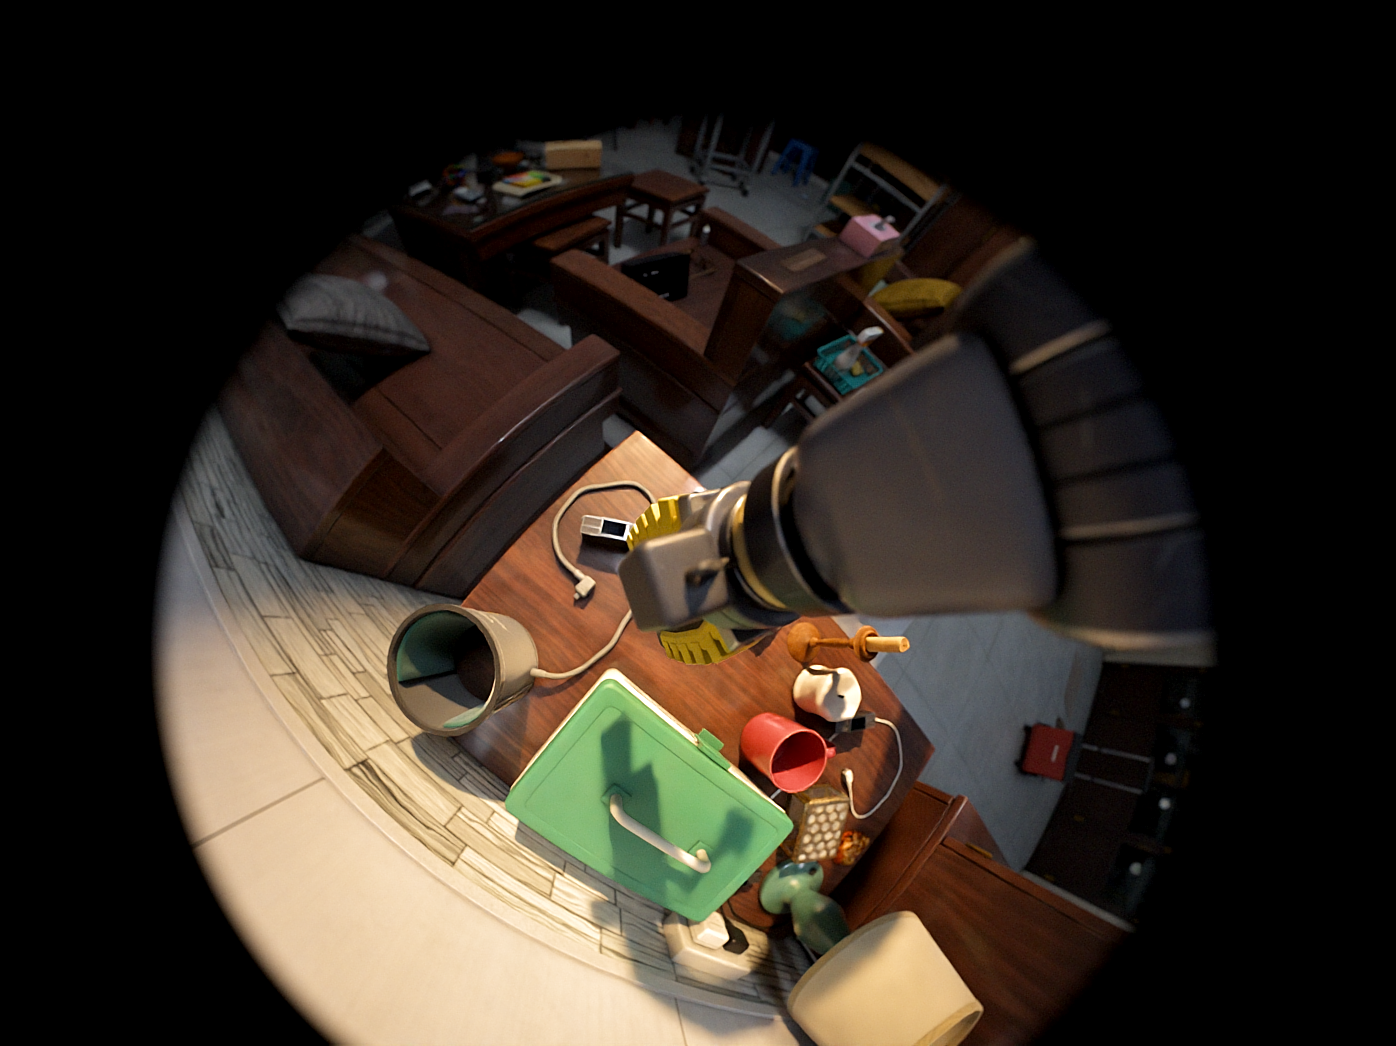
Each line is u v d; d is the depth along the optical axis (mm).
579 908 280
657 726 290
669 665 424
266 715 147
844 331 914
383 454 335
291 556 289
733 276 411
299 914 81
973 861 371
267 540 250
